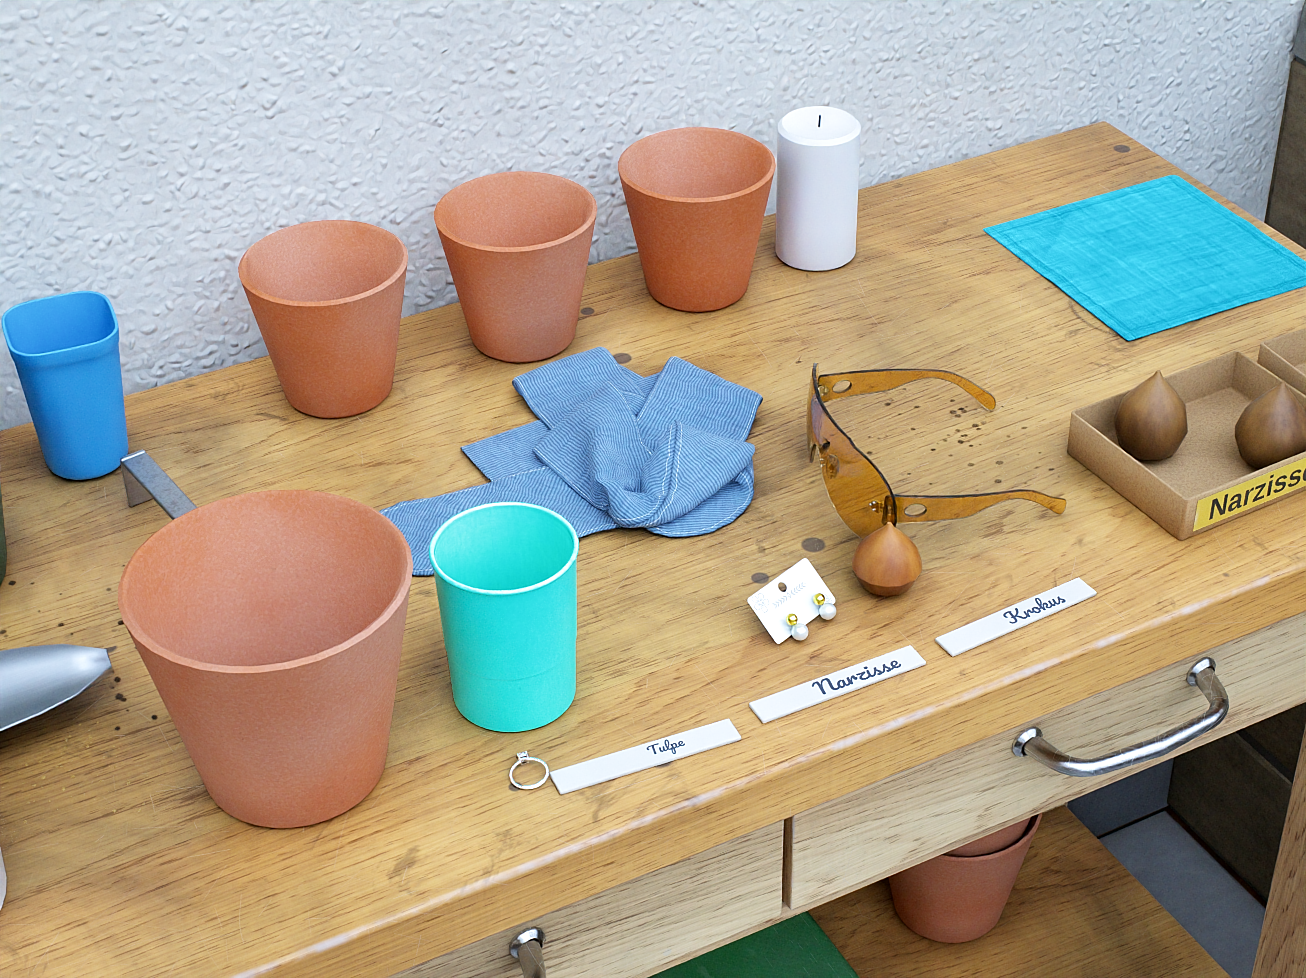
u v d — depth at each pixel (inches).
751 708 44.88
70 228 52.67
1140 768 53.58
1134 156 64.01
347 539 42.99
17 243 52.22
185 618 42.79
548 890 42.11
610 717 44.81
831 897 50.34
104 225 53.05
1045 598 47.49
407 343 56.53
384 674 40.88
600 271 59.28
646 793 43.01
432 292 58.67
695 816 43.03
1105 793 86.61
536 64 56.44
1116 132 65.26
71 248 52.96
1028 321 56.80
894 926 72.83
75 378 49.84
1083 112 66.54
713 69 59.17
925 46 62.25
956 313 57.19
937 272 58.89
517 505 44.31
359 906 40.74
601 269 59.37
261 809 41.87
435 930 41.18
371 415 53.89
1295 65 69.49
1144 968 71.16
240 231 54.92
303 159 54.68
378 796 43.08
